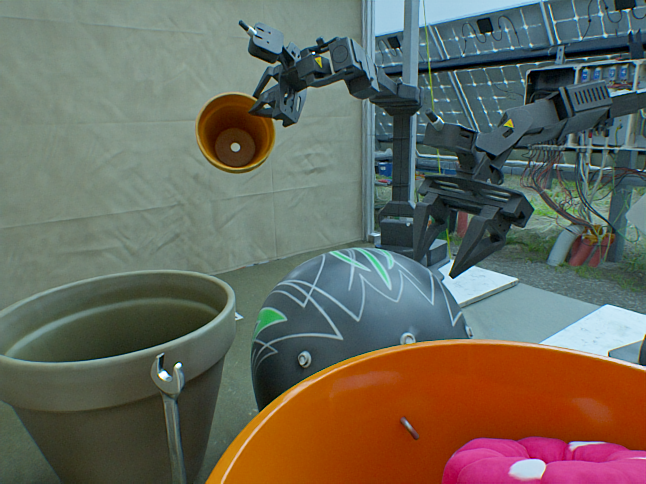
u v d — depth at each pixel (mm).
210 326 448
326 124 1357
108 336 595
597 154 3984
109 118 1010
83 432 414
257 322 510
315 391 238
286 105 746
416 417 276
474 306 995
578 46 3232
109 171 1030
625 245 3738
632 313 911
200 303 597
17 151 924
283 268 1269
